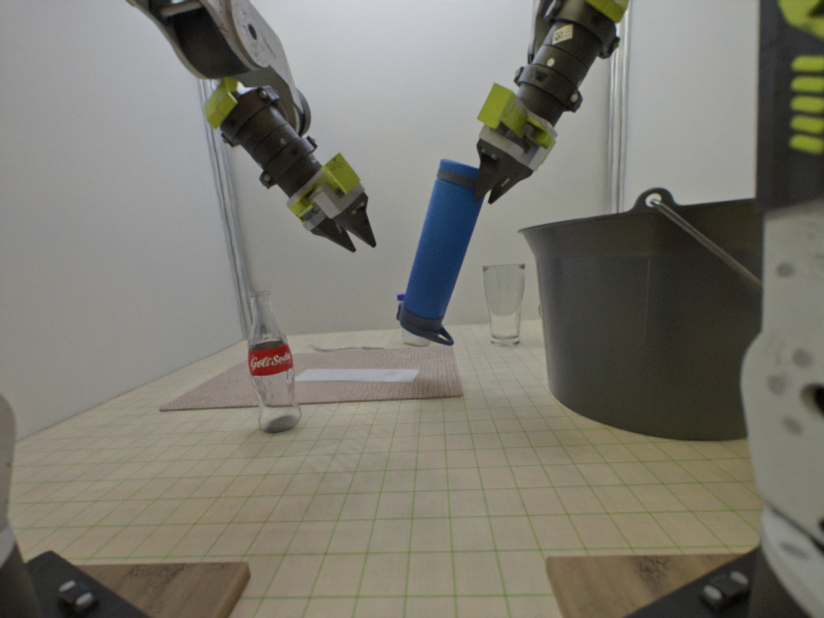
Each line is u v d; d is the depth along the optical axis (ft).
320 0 2.657
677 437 1.079
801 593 0.328
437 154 2.834
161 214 2.280
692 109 1.979
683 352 1.002
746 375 0.421
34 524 0.924
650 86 2.330
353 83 2.761
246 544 0.803
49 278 1.592
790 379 0.366
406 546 0.764
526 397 1.483
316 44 2.719
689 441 1.075
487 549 0.740
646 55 2.351
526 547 0.738
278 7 2.681
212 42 0.965
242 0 0.968
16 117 1.504
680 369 1.018
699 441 1.071
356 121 2.816
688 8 1.961
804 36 0.338
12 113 1.490
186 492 1.011
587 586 0.600
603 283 1.076
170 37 0.949
